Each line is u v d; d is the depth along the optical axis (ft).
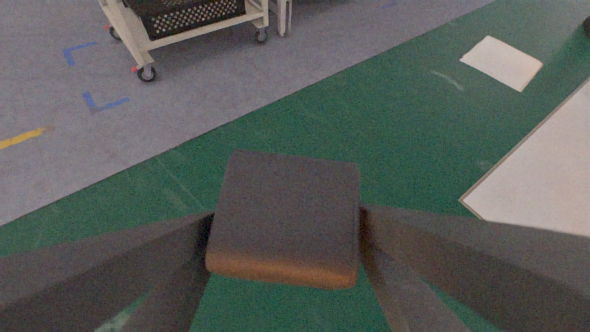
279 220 0.236
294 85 5.295
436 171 1.065
